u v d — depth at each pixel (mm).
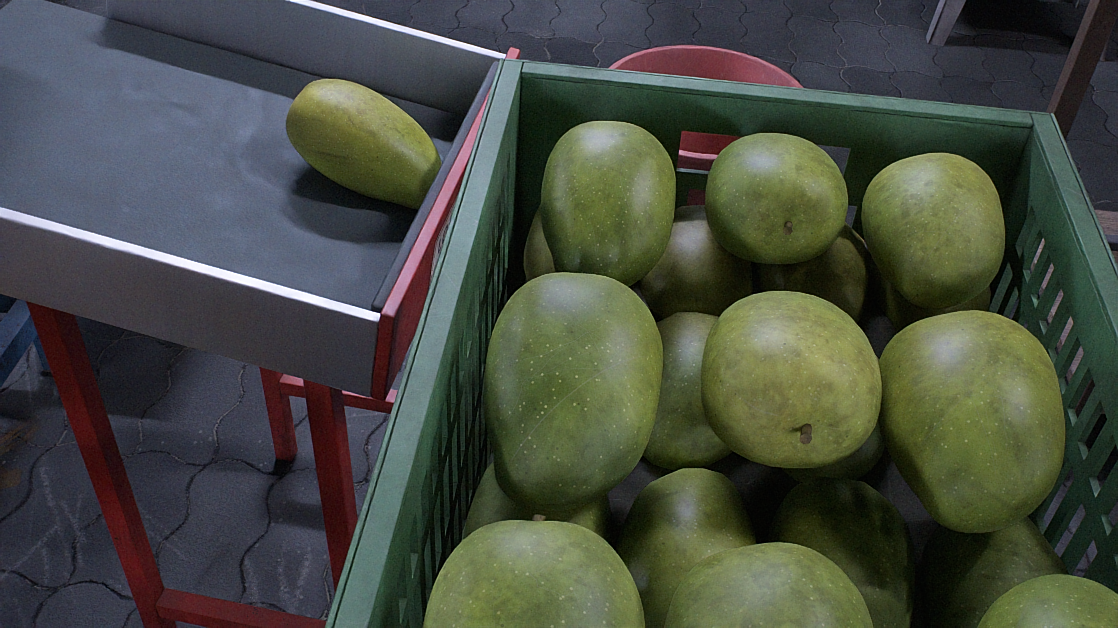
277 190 1035
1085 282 598
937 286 609
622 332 515
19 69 1093
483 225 614
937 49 2622
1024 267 692
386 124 1014
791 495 561
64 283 870
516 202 782
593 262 613
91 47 1142
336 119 1001
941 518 500
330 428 958
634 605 418
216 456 1591
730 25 2659
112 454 1069
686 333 624
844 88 2464
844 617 413
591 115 733
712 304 670
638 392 508
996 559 518
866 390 502
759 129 726
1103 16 1632
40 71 1097
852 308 677
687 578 445
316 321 843
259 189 1031
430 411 500
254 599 1420
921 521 575
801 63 2538
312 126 1002
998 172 728
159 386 1687
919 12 2762
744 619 408
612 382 502
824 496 545
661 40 2586
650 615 502
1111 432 548
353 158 1006
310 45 1168
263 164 1058
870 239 649
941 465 495
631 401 504
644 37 2592
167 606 1219
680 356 610
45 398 1657
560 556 414
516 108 715
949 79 2518
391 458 470
